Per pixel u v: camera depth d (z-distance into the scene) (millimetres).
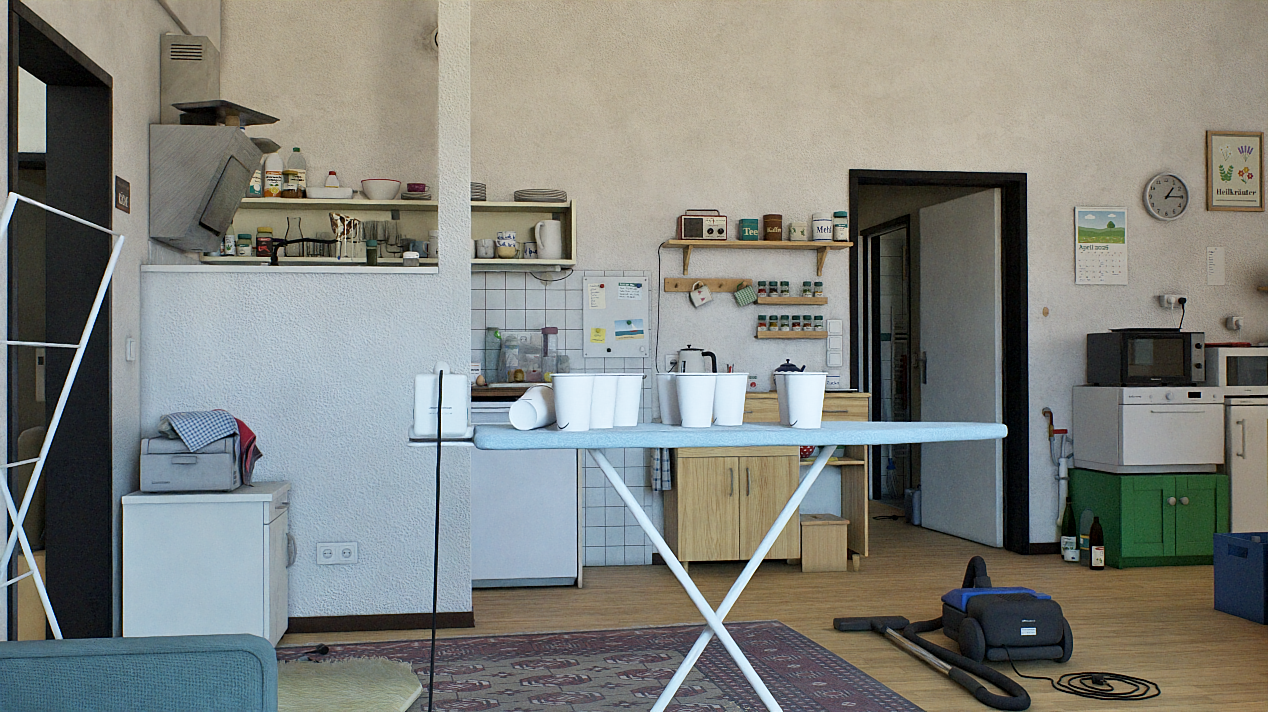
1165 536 5830
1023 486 6287
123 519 3972
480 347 5895
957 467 6916
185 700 1737
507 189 5928
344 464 4521
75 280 3967
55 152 3961
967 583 4329
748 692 3622
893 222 8263
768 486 5679
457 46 4596
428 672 3875
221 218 4923
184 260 5077
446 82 4589
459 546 4580
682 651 4148
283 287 4495
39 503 4172
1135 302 6400
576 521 5363
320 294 4515
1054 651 3908
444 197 4584
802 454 5960
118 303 4134
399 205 5658
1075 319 6350
